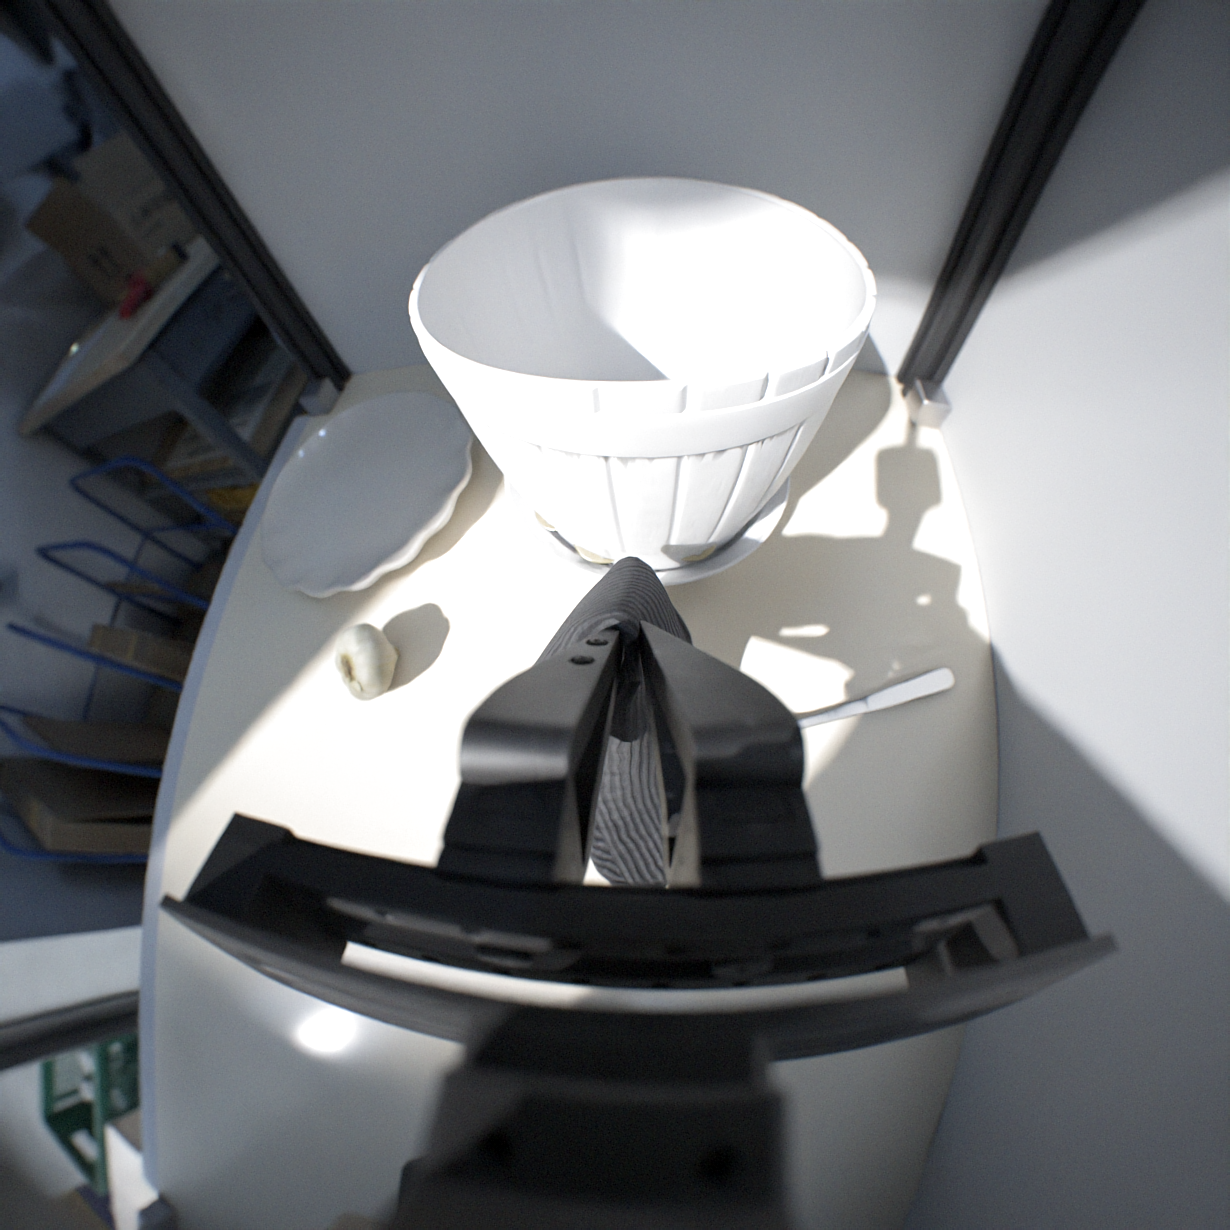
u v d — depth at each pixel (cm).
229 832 6.8
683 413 12.5
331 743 28.1
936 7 6.7
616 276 24.3
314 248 27.6
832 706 23.2
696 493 16.9
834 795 21.6
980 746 20.3
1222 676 6.3
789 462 17.3
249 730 29.6
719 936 5.0
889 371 30.0
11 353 55.5
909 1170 11.3
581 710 8.0
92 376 51.1
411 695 28.2
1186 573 7.9
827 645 24.5
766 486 18.2
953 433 25.9
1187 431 7.2
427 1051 20.0
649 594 15.8
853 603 25.0
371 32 12.2
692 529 20.2
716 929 5.1
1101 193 7.6
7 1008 27.0
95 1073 46.2
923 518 25.8
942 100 10.4
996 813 18.6
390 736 27.5
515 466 18.7
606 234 21.7
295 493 35.0
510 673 27.5
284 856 6.4
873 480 27.5
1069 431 14.0
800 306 18.9
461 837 6.6
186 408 66.1
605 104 16.7
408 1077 19.4
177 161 16.0
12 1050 26.0
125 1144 35.4
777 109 14.6
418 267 29.9
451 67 14.8
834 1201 11.7
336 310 34.1
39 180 43.5
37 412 57.8
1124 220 7.1
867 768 21.6
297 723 29.1
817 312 17.8
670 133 17.9
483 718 7.7
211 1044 21.0
